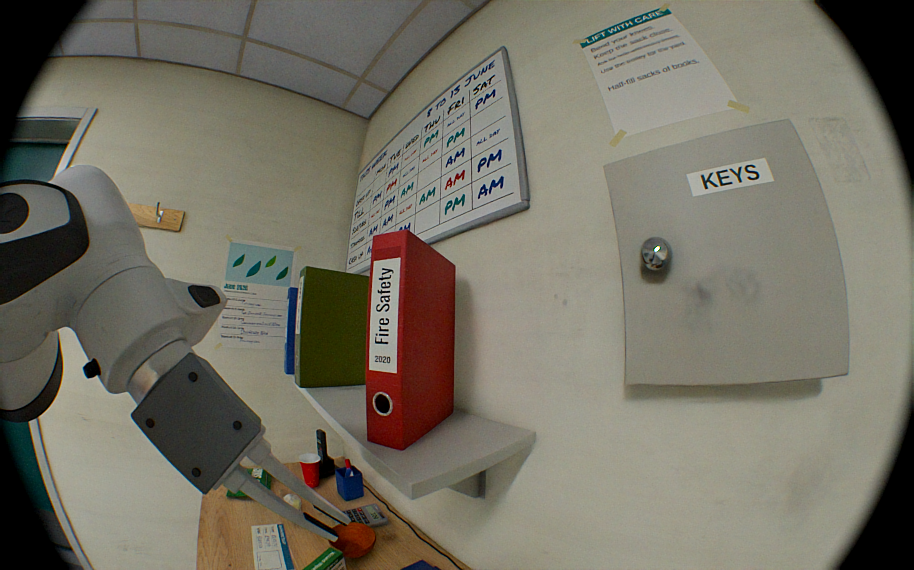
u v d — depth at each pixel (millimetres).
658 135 278
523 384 423
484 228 529
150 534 336
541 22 437
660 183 230
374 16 644
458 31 719
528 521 363
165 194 611
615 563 233
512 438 364
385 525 576
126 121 417
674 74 239
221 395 122
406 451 315
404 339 341
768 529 94
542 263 423
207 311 159
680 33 209
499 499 417
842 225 84
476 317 521
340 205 1145
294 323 819
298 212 1009
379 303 357
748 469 151
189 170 674
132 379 84
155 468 469
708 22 162
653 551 201
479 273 527
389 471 265
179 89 568
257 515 481
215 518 394
